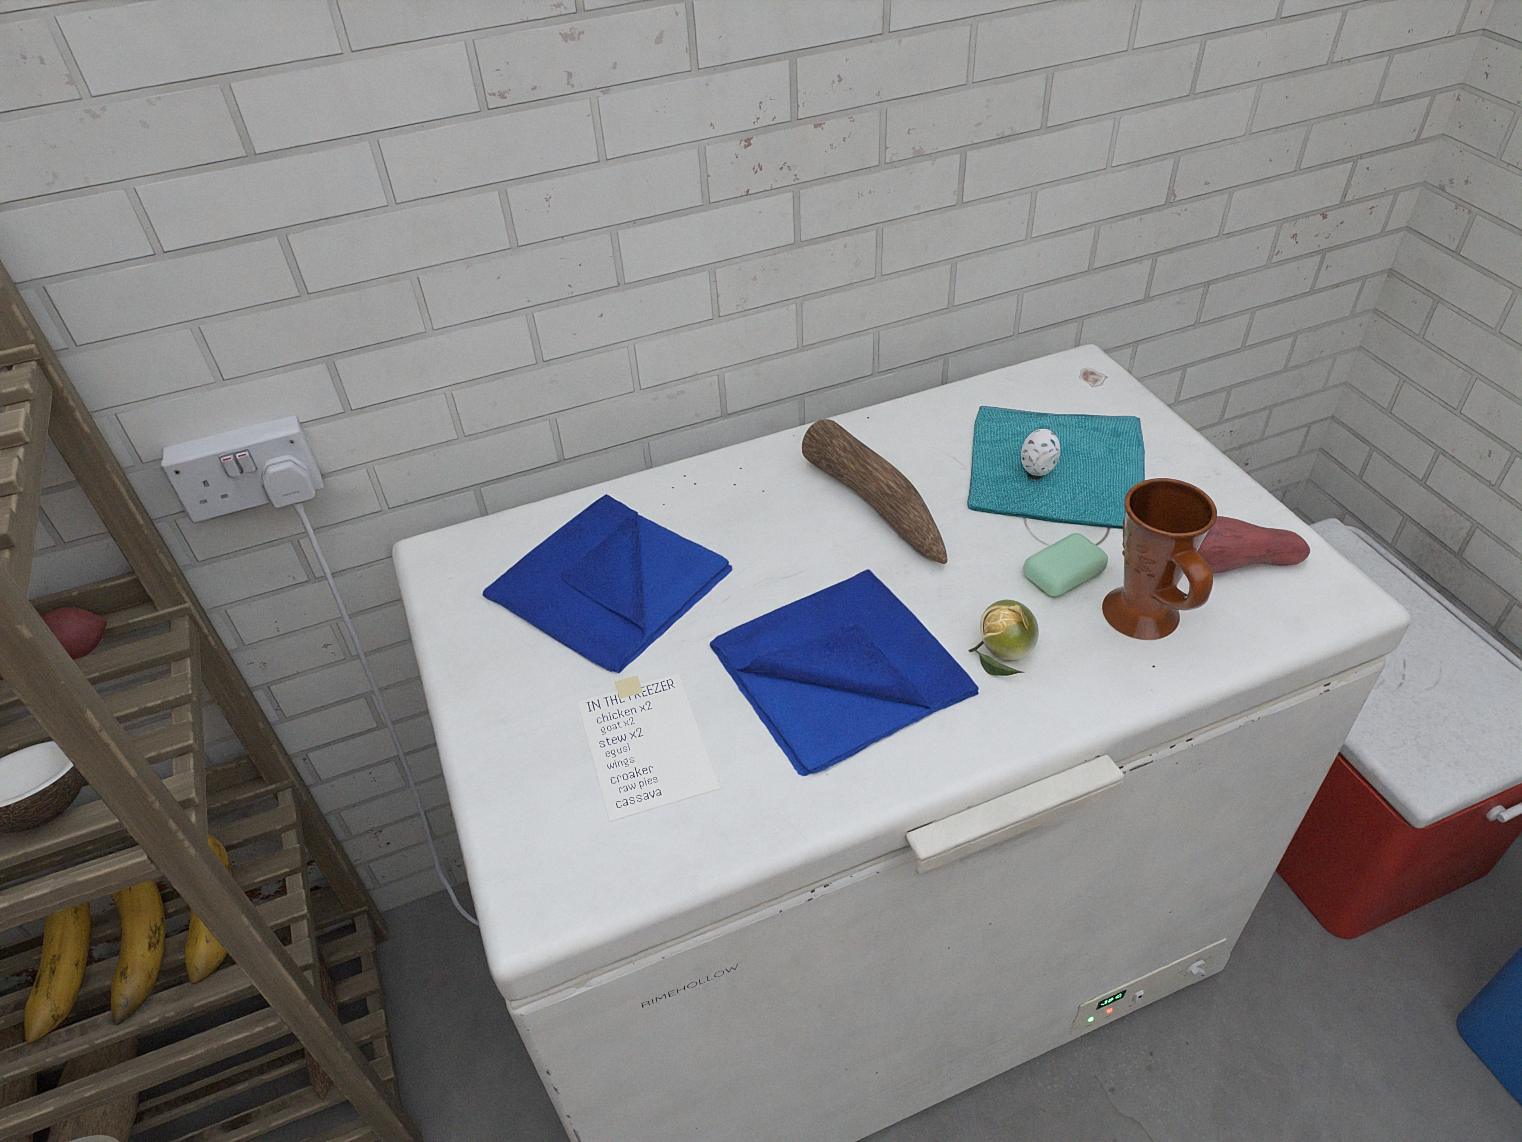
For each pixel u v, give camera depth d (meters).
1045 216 1.460
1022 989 1.401
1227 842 1.348
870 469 1.263
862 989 1.204
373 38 1.019
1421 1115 1.572
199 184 1.041
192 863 1.021
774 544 1.249
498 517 1.303
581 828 0.990
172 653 1.210
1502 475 1.729
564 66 1.101
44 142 0.971
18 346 1.017
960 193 1.384
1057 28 1.288
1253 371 1.844
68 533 1.215
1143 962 1.520
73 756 0.890
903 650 1.113
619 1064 1.090
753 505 1.300
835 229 1.347
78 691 0.862
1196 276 1.645
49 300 1.055
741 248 1.313
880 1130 1.588
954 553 1.227
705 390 1.427
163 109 0.990
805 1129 1.423
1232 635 1.122
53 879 0.984
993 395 1.438
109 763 0.909
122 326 1.097
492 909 0.936
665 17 1.108
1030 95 1.332
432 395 1.279
